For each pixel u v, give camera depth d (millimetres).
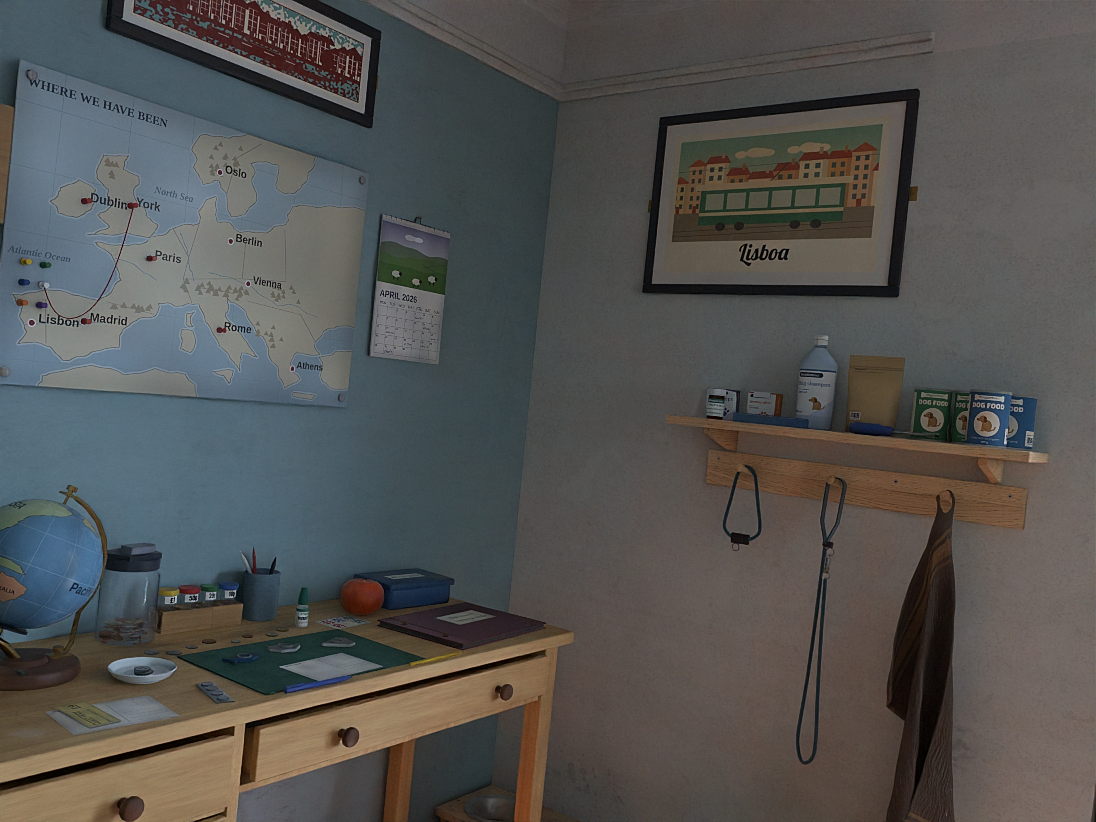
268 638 1846
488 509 2648
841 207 2216
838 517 2139
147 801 1363
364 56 2154
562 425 2677
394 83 2245
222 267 1900
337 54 2094
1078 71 1945
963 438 1961
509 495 2716
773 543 2287
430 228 2364
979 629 2005
